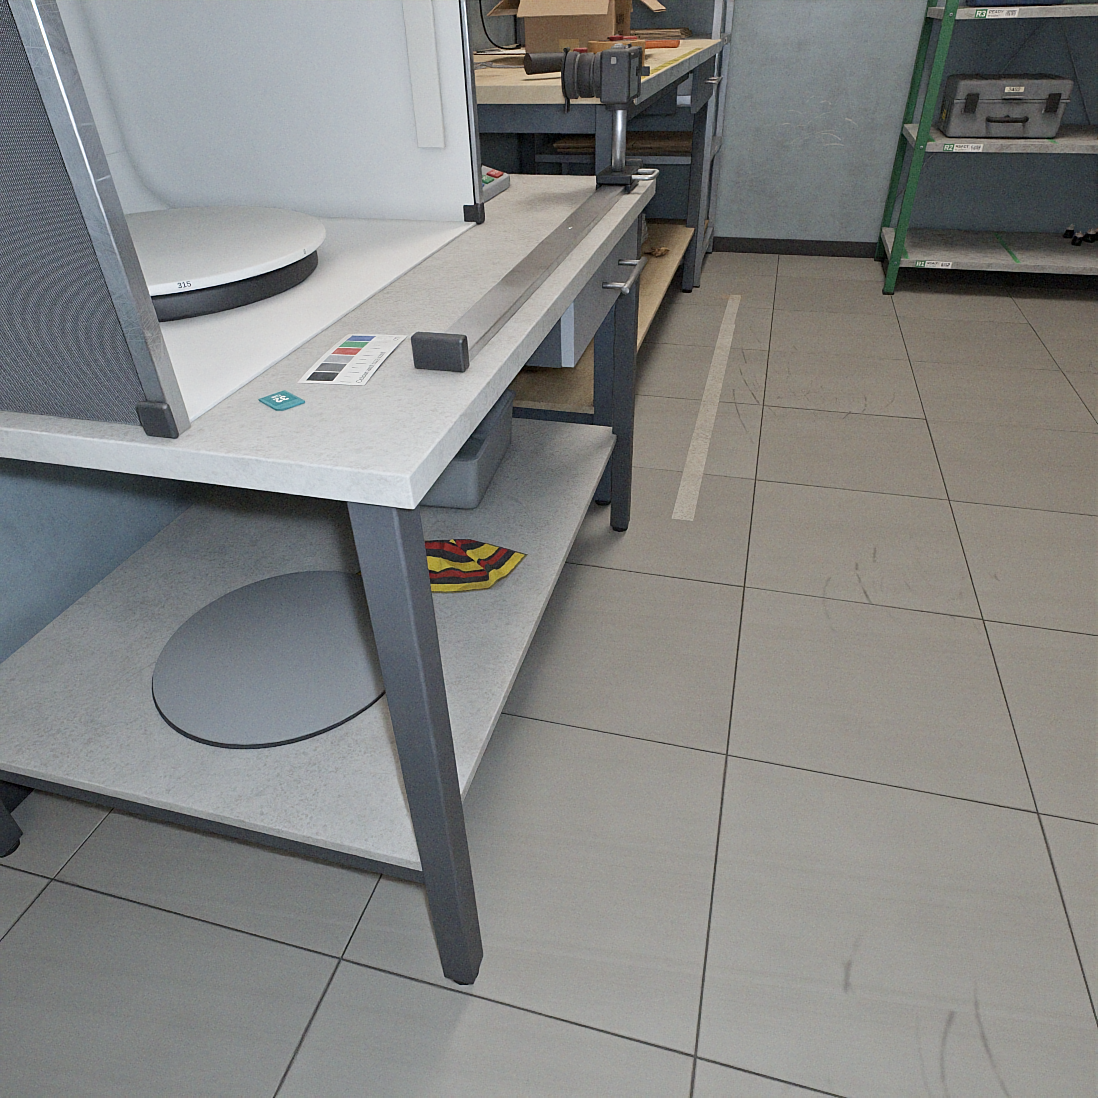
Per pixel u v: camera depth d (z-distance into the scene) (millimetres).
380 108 1067
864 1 3074
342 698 1023
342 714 1000
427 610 643
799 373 2508
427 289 870
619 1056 897
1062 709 1312
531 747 1274
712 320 2944
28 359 589
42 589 1201
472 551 1265
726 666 1417
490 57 2183
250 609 1181
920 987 951
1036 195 3283
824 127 3345
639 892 1062
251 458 553
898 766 1224
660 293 2396
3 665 1104
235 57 1079
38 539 1183
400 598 607
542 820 1160
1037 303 3007
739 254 3691
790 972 970
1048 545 1699
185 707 1017
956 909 1031
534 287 848
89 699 1045
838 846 1111
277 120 1113
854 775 1212
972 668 1396
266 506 1442
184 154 1179
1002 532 1745
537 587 1220
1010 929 1007
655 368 2575
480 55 2284
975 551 1689
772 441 2131
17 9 433
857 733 1280
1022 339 2702
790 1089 866
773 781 1206
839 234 3562
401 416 601
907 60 3142
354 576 1243
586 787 1206
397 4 991
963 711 1313
